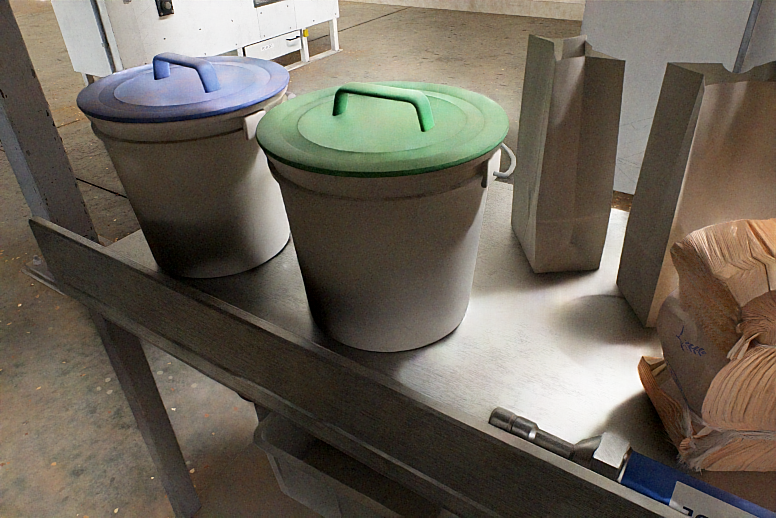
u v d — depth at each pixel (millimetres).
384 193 511
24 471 1555
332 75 4579
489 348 645
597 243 740
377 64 4798
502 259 791
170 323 656
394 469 534
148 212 726
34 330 2054
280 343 539
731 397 452
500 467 443
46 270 2318
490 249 814
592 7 1905
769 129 557
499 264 782
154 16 3638
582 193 706
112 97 694
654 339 647
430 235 552
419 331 630
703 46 1783
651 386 540
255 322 557
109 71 3667
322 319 659
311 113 620
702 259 456
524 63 4659
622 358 624
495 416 519
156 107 656
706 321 451
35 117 2022
